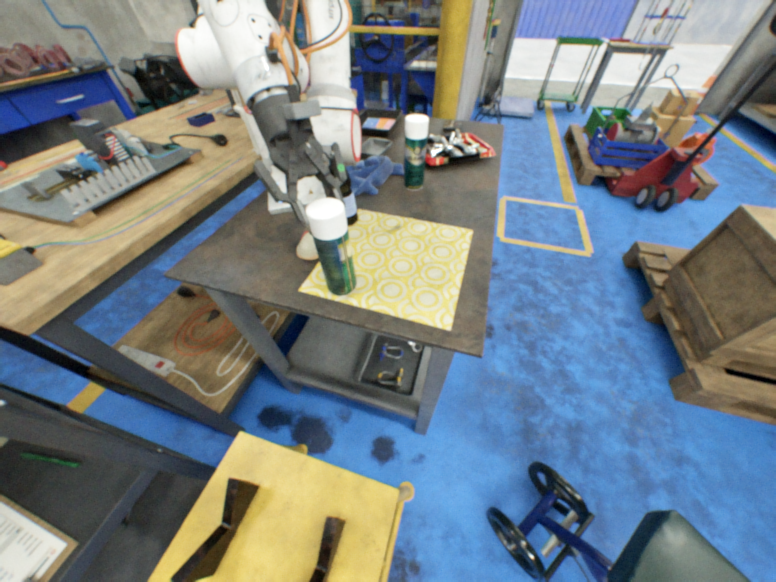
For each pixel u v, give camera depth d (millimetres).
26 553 539
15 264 492
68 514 581
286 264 612
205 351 1110
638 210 2182
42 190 632
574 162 2707
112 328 1451
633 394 1215
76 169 684
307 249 605
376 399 1006
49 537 555
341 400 1200
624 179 2192
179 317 1228
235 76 360
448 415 1158
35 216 628
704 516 938
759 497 973
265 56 348
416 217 732
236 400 1025
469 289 562
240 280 580
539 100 3962
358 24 3792
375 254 631
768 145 3028
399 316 516
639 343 1385
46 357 942
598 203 2251
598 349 1363
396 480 1008
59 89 1637
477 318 513
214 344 1136
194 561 440
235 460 603
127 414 1163
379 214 740
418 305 533
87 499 598
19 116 1518
